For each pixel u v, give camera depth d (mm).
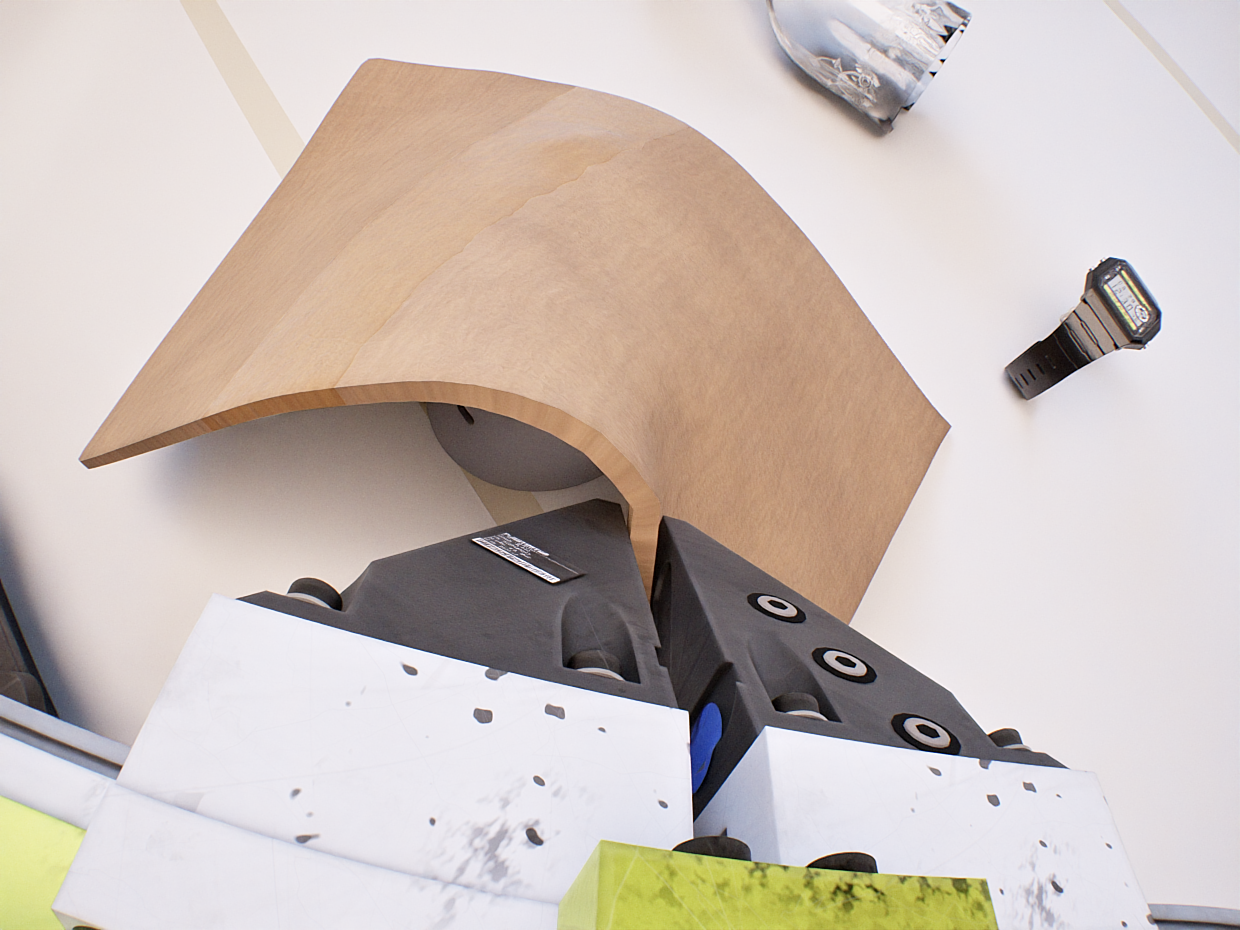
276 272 216
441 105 289
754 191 274
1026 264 324
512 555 95
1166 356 323
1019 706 269
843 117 333
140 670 239
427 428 273
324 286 177
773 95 331
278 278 210
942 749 74
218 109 300
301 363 145
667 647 111
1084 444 302
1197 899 254
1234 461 313
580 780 59
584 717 64
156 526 252
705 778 79
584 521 117
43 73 298
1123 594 286
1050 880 60
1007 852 62
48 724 62
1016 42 370
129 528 251
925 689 89
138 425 194
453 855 51
